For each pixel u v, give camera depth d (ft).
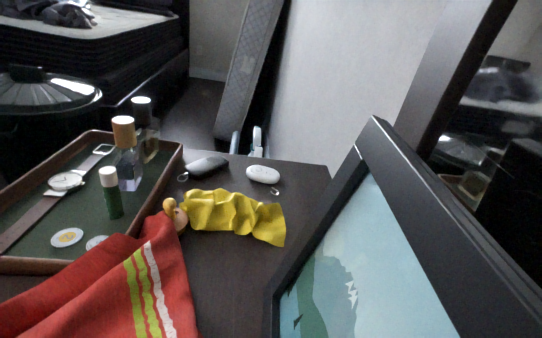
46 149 3.769
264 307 0.889
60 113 3.581
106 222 1.073
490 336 0.251
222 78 12.137
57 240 0.962
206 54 11.585
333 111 2.030
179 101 9.368
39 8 5.058
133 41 6.480
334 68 2.121
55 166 1.282
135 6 8.606
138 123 1.316
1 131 3.474
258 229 1.211
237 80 6.186
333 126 1.991
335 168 1.851
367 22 1.584
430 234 0.349
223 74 12.053
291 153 3.555
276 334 0.770
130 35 6.309
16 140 3.347
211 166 1.493
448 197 0.369
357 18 1.750
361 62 1.607
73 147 1.393
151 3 8.767
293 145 3.479
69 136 3.881
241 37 5.730
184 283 0.899
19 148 3.643
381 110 1.304
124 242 0.923
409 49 1.124
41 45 4.794
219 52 11.575
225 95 6.390
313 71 2.828
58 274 0.819
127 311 0.803
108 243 0.886
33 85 3.634
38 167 1.190
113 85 5.405
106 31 5.469
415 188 0.402
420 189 0.391
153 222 1.032
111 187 1.012
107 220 1.082
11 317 0.707
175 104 9.086
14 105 3.351
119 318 0.784
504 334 0.241
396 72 1.206
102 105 5.237
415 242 0.368
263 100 10.536
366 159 0.567
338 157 1.818
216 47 11.459
